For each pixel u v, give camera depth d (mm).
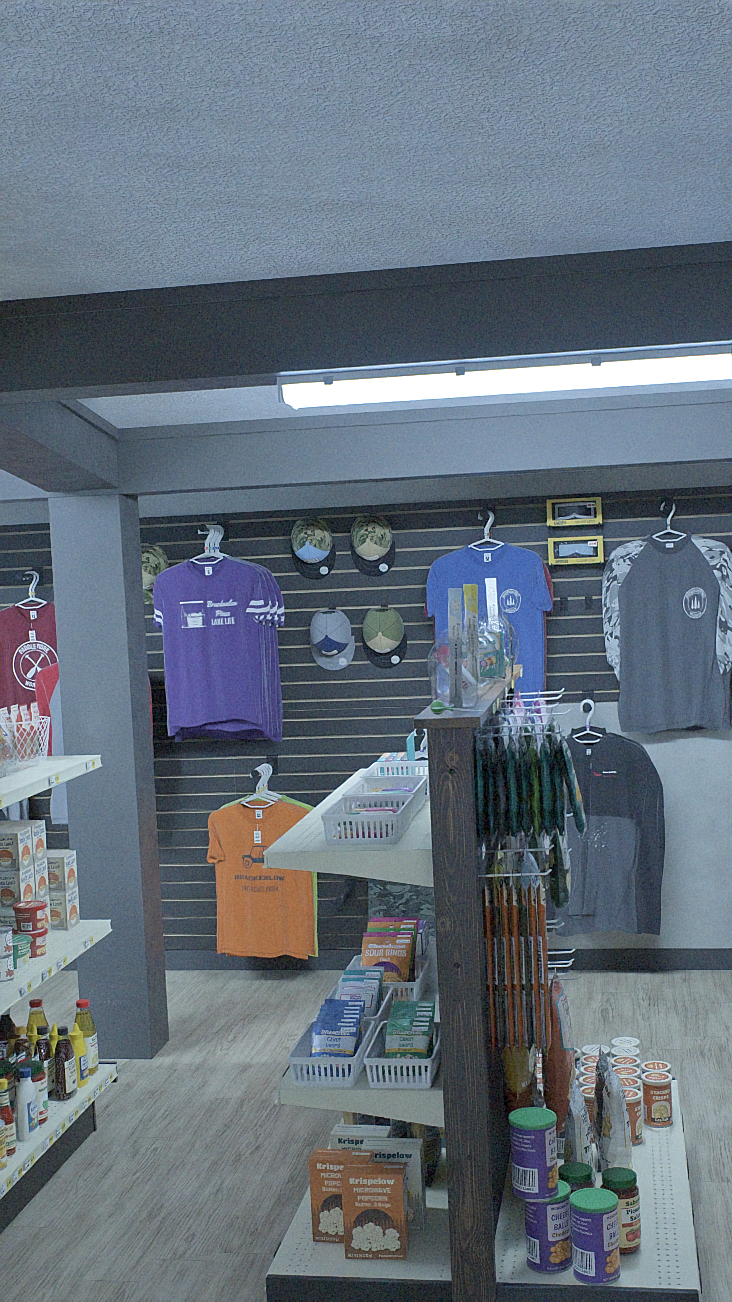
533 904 3077
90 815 5228
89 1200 4102
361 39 2463
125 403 4762
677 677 5858
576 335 3522
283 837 3270
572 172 3023
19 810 6282
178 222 3244
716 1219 3802
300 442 5006
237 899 6041
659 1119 3867
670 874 6030
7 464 4712
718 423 4773
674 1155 3690
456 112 2740
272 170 2980
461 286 3559
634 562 5841
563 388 3738
